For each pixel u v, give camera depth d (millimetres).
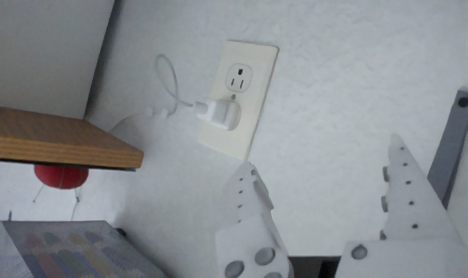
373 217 274
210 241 379
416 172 119
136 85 498
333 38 313
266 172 344
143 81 488
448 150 236
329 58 313
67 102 523
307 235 309
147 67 486
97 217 529
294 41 339
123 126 507
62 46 494
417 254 86
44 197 667
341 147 298
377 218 272
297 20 339
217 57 402
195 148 408
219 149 377
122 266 382
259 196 159
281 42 348
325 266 105
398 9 276
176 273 407
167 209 428
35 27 459
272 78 351
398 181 119
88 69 533
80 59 519
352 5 303
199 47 423
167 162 437
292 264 108
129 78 511
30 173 728
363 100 290
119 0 561
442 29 252
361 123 289
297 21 339
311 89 322
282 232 325
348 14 305
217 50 403
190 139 415
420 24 264
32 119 441
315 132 315
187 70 432
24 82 469
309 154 317
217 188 381
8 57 444
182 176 417
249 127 355
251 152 358
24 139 340
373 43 288
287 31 345
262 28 365
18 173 781
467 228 228
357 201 284
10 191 811
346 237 286
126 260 398
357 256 95
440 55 252
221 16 405
